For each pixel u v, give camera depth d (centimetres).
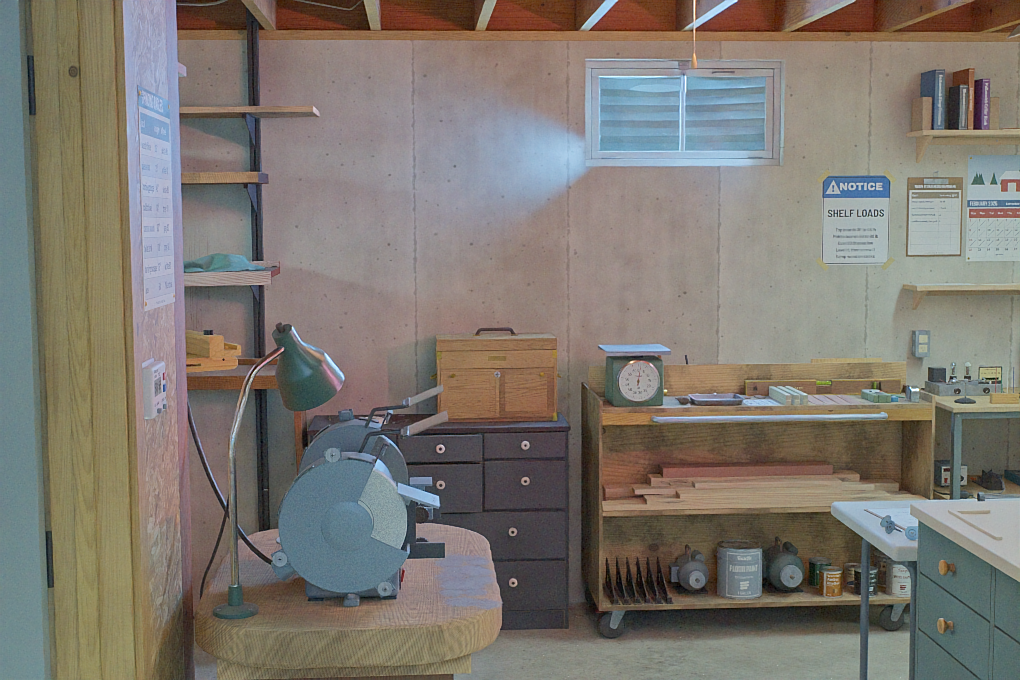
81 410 217.3
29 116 214.8
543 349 529.8
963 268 564.8
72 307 215.7
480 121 545.8
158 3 252.2
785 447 540.5
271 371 520.9
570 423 559.8
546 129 547.8
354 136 543.0
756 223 557.2
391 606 245.7
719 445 538.6
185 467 275.3
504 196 549.2
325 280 547.5
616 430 535.3
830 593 518.7
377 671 241.1
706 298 558.7
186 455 276.6
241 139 540.1
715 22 558.7
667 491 517.8
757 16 559.6
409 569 271.0
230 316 546.3
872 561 547.4
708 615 546.9
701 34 548.8
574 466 561.6
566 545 527.3
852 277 562.0
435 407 555.4
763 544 543.6
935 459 571.7
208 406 549.1
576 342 556.8
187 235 542.2
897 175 559.2
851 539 545.9
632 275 555.7
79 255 215.0
